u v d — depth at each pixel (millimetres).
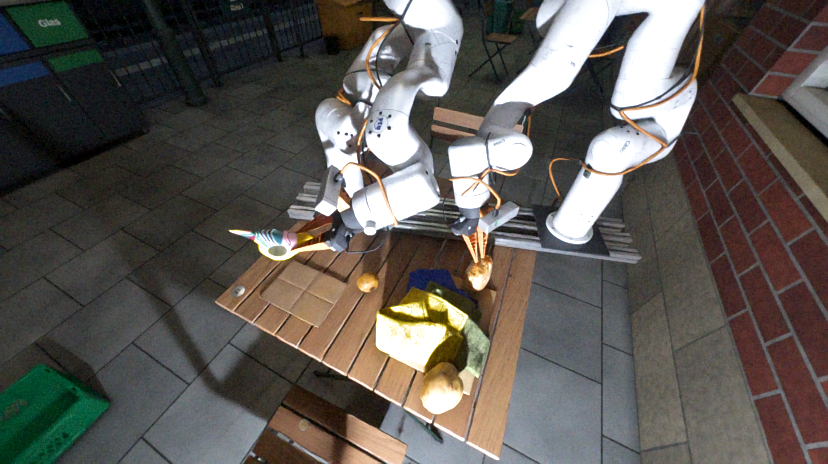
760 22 1301
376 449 715
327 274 751
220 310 1450
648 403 1132
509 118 610
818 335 681
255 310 677
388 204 436
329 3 4154
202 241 1763
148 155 2403
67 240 1748
